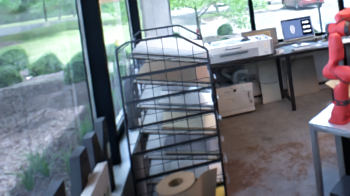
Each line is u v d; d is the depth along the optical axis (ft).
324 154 11.280
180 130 5.772
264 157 11.582
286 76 17.350
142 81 5.685
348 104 7.825
